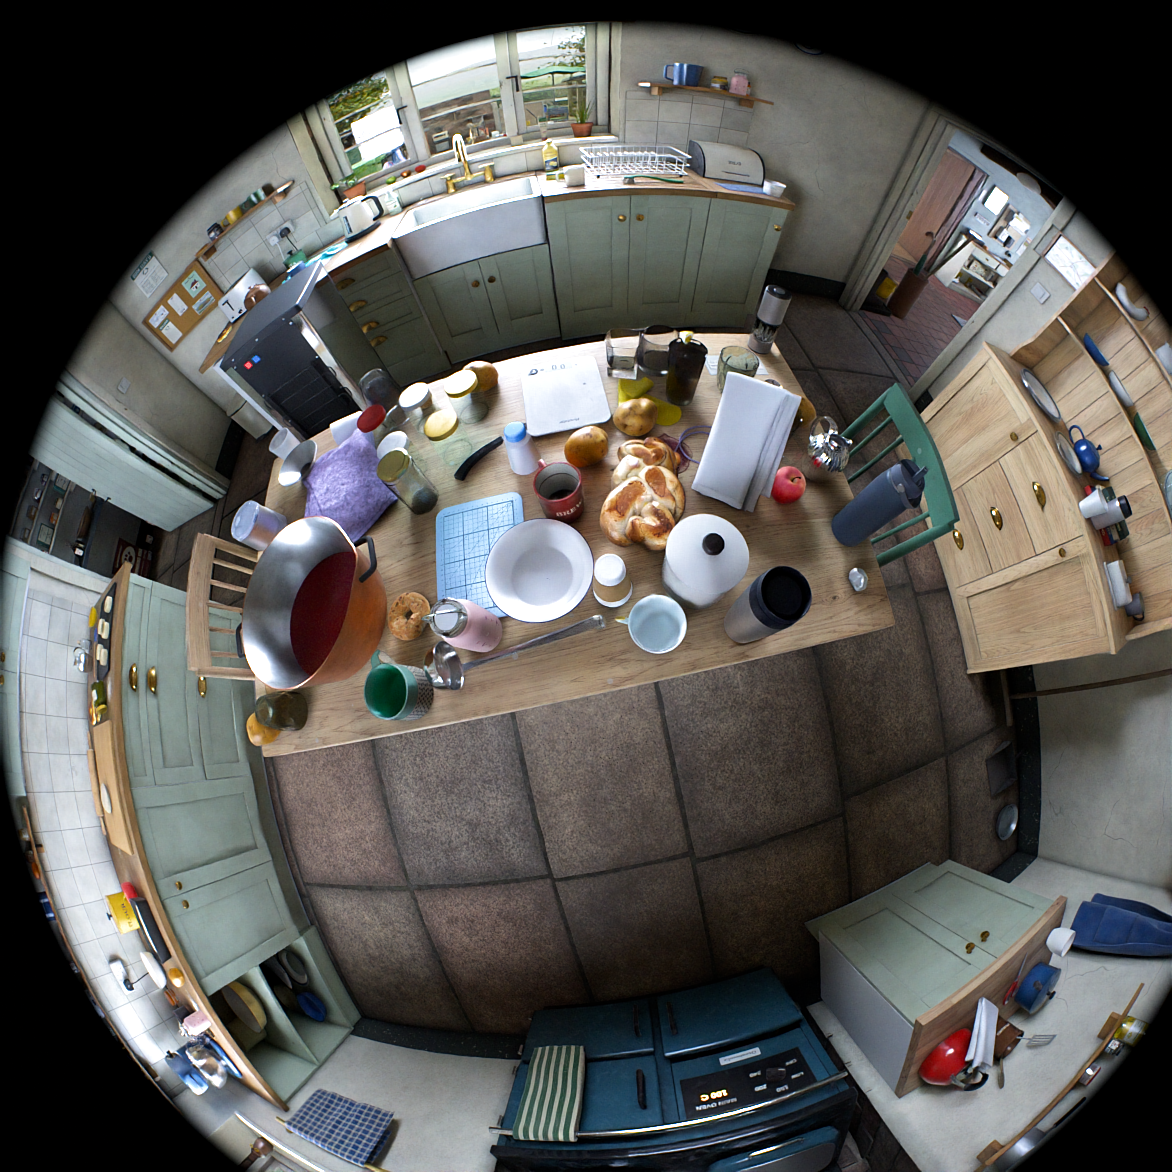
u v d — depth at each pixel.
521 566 0.671
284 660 0.591
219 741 1.036
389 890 1.304
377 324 1.078
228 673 0.651
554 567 0.674
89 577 0.451
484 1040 1.172
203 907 0.642
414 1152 0.403
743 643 0.670
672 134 0.604
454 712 0.646
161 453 0.839
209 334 0.700
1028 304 0.515
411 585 0.671
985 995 0.490
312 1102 0.406
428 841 1.337
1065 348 0.470
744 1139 0.442
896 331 1.753
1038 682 1.264
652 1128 0.504
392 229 0.697
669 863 1.353
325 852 1.307
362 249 0.679
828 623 0.679
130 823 0.425
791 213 1.089
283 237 0.483
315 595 0.643
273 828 1.272
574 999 1.266
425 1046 1.068
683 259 1.148
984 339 0.907
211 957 0.548
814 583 0.687
